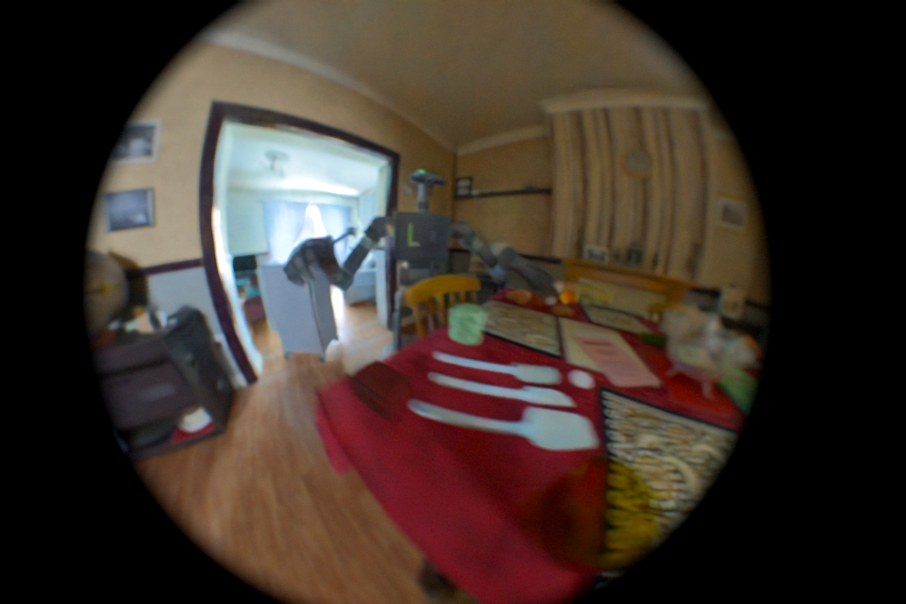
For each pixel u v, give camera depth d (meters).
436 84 0.842
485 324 0.458
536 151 1.312
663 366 0.166
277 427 0.543
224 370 0.600
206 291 0.510
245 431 0.438
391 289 1.664
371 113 0.982
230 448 0.319
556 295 0.846
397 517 0.069
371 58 0.552
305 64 0.438
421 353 0.327
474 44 0.442
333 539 0.179
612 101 0.452
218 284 0.560
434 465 0.121
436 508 0.078
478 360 0.305
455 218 2.269
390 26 0.326
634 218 0.686
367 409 0.186
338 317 2.028
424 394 0.222
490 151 1.670
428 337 0.391
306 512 0.238
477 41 0.416
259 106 0.415
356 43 0.409
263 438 0.454
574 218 1.035
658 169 0.434
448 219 0.744
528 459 0.114
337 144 0.949
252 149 1.172
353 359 1.258
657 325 0.358
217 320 0.574
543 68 0.488
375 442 0.142
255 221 2.447
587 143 0.760
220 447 0.292
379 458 0.124
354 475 0.439
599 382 0.198
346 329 1.743
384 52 0.516
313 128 0.723
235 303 0.755
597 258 0.946
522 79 0.645
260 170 1.424
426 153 1.587
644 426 0.088
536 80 0.612
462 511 0.075
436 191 1.870
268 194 2.495
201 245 0.443
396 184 1.396
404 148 1.357
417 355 0.319
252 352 0.866
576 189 0.958
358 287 2.459
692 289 0.404
